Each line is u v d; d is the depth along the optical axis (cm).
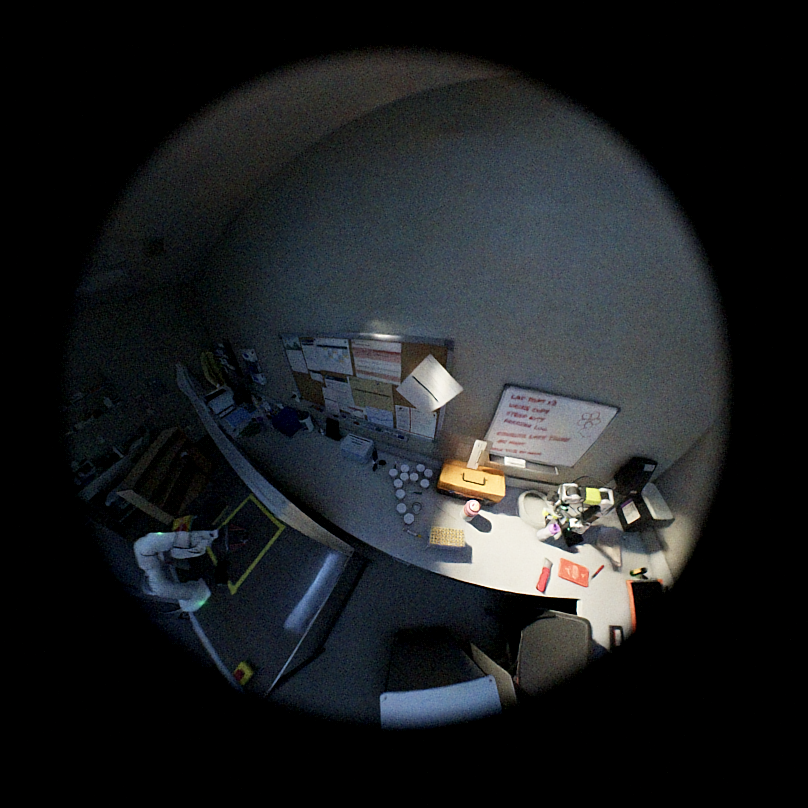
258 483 33.9
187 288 149.6
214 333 183.9
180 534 33.1
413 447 108.7
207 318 173.2
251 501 83.0
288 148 34.2
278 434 137.7
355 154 36.2
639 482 39.7
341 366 95.8
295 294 84.4
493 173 28.4
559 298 39.9
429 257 51.7
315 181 46.2
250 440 128.9
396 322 70.4
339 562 60.9
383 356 80.3
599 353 39.9
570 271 34.1
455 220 41.5
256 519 73.7
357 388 99.2
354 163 38.6
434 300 59.4
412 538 70.8
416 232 48.3
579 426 53.8
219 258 97.6
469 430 83.2
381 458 117.9
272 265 79.7
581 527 47.3
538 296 43.0
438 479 91.1
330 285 73.1
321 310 82.9
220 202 49.9
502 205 33.3
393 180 39.6
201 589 30.5
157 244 48.6
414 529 74.9
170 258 73.6
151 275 77.0
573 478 67.6
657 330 24.2
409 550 65.6
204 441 211.3
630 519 39.8
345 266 65.2
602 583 27.4
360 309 73.9
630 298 26.6
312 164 41.5
